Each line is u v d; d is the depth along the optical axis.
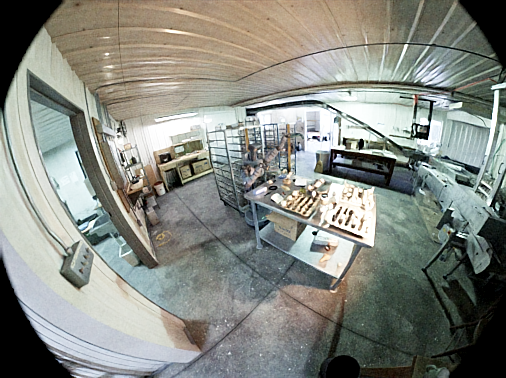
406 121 3.190
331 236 1.450
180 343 0.515
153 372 0.334
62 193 1.619
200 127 4.442
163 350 0.363
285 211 1.077
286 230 1.509
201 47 0.909
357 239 0.707
